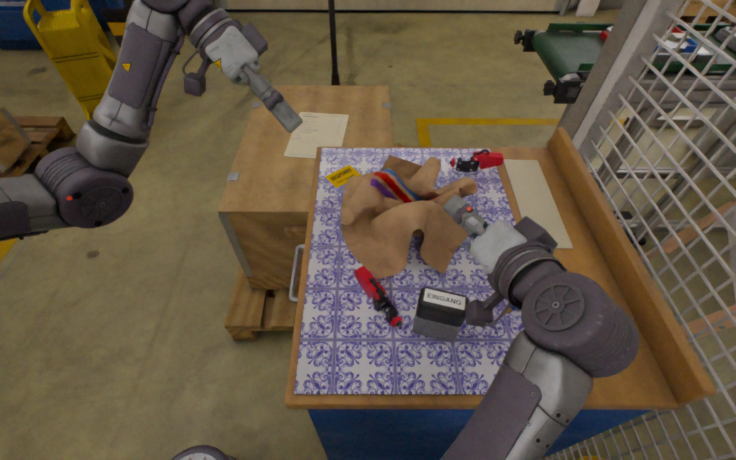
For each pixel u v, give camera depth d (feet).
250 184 4.284
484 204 2.243
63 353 5.156
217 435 4.519
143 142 1.803
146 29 1.552
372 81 9.879
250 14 12.684
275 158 4.581
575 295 0.970
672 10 2.172
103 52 7.235
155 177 7.451
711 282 5.941
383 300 1.732
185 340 5.284
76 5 6.465
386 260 1.971
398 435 2.146
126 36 1.566
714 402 4.788
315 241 2.057
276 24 12.171
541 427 0.933
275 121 5.080
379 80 9.914
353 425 1.955
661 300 1.660
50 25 6.631
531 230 1.288
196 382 4.916
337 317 1.766
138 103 1.669
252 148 4.704
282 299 5.178
